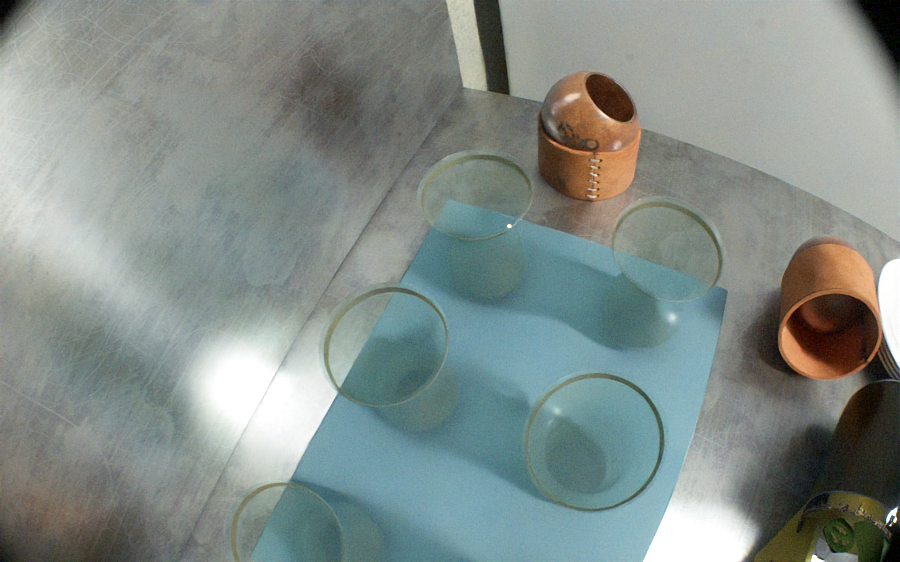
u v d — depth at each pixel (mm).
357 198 343
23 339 137
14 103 102
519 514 248
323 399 307
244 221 249
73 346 164
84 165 145
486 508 253
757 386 253
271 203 264
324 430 293
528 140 382
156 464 231
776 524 208
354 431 289
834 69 237
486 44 461
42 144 122
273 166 254
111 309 182
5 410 130
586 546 231
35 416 147
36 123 115
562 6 351
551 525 241
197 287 231
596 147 297
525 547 238
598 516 238
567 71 418
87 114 137
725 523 219
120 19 129
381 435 285
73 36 113
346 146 308
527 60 429
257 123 229
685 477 240
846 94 246
